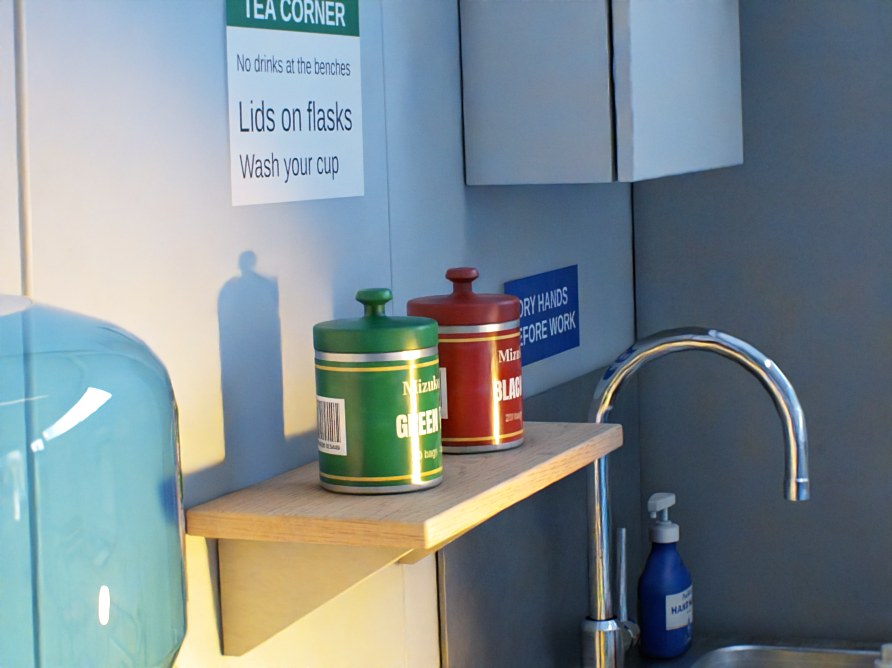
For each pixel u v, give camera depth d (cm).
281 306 147.1
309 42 150.1
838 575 216.6
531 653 192.2
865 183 210.9
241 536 132.8
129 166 128.1
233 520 132.9
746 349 187.5
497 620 184.1
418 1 168.8
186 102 134.5
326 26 152.6
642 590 211.4
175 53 133.0
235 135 140.0
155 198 131.0
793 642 215.9
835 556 216.5
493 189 184.4
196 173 135.8
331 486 138.2
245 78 141.2
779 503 218.3
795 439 186.5
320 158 152.0
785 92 213.0
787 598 219.1
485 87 176.2
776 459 217.9
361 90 159.0
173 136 133.0
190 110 134.9
